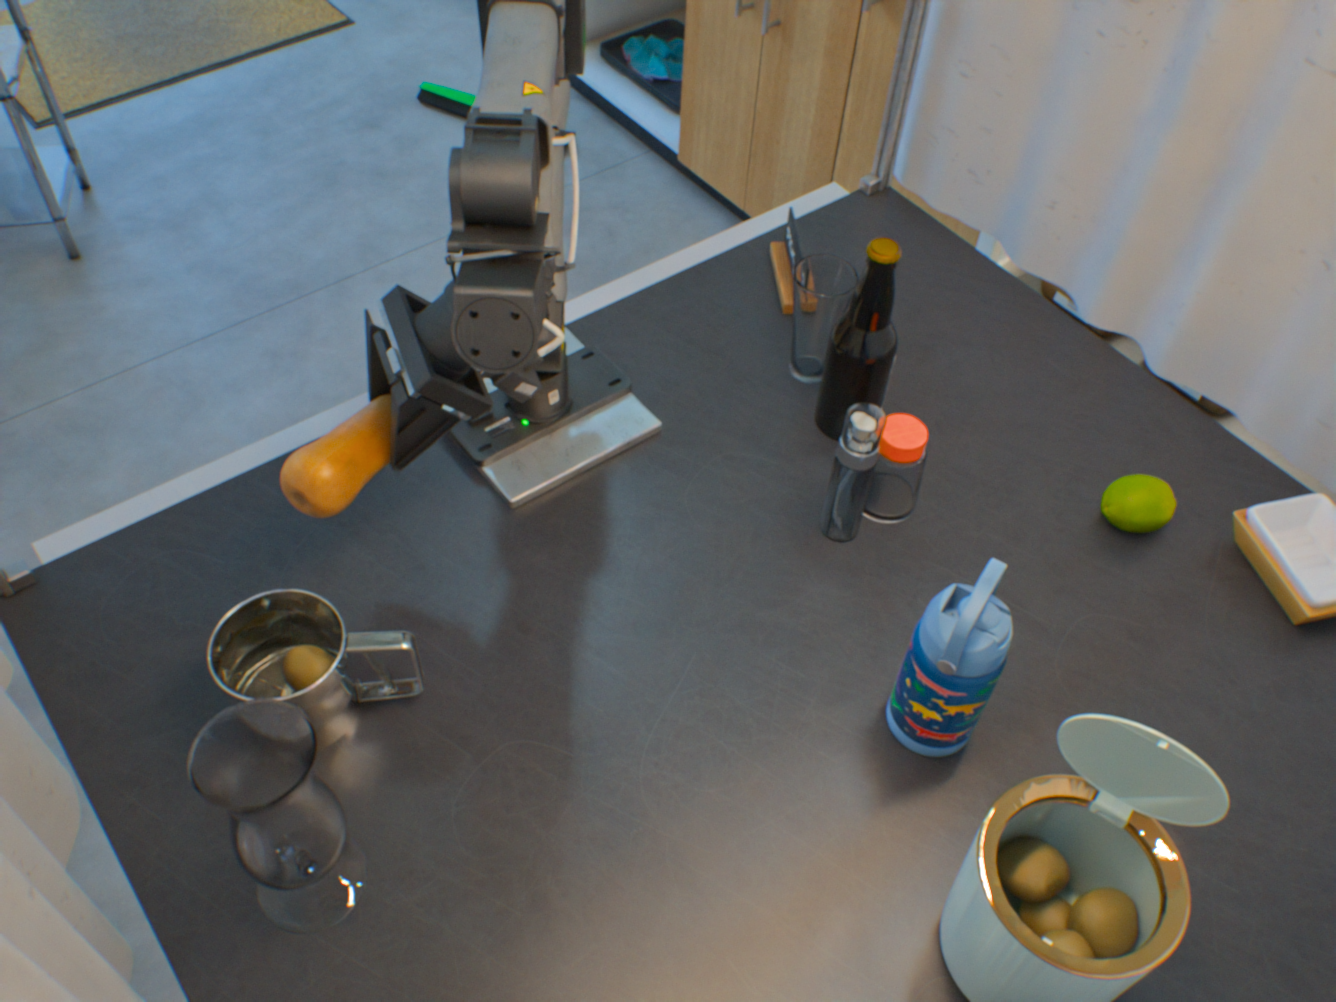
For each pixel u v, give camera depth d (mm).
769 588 1099
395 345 913
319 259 2762
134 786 943
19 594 1052
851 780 979
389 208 2897
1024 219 1383
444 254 2797
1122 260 1286
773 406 1250
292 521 1120
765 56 2483
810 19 2328
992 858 793
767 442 1217
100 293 2649
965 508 1174
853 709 1022
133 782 945
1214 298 1217
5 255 2713
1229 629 1097
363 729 985
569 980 865
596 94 3197
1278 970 898
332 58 3310
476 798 952
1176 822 794
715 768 980
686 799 961
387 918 887
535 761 975
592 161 3065
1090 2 1194
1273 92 1082
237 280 2701
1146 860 833
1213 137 1156
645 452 1199
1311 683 1064
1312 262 1131
